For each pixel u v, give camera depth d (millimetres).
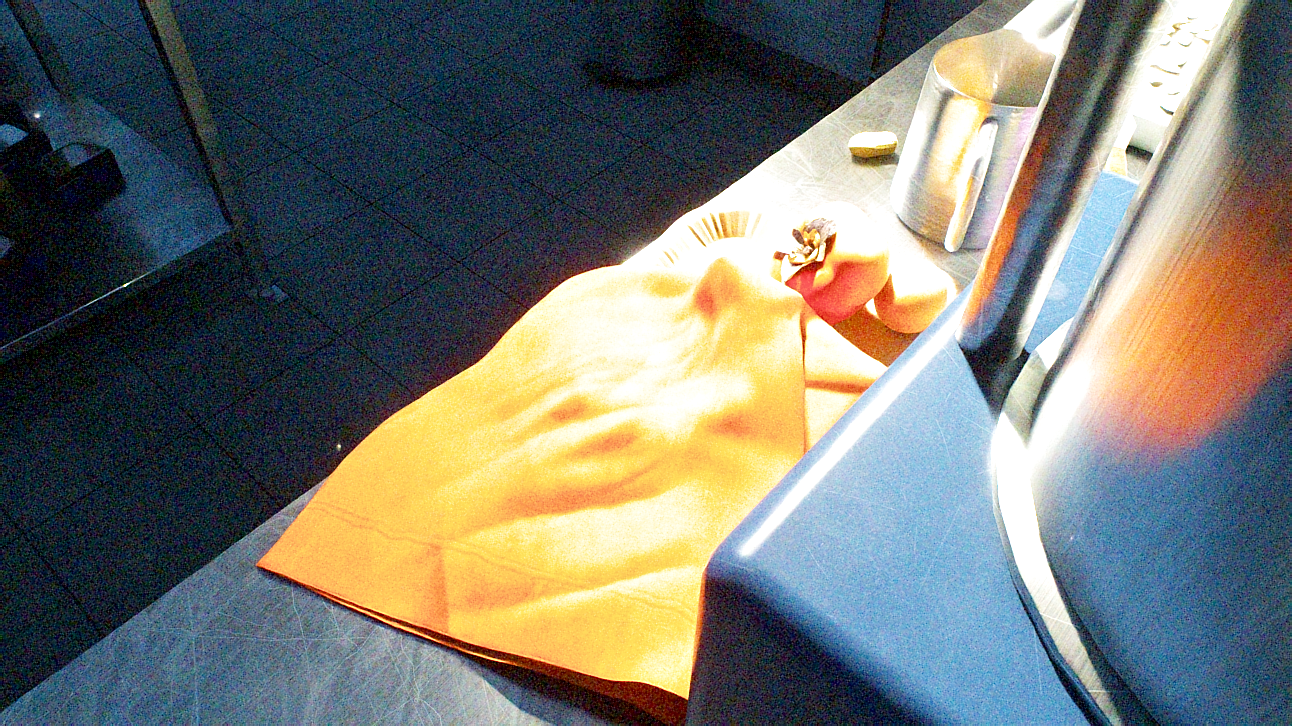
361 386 1732
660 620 416
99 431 1653
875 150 703
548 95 2458
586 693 418
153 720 409
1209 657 198
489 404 528
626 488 481
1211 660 198
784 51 2424
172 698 416
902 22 2152
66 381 1736
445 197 2142
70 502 1549
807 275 550
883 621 245
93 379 1740
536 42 2657
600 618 419
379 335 1826
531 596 432
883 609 247
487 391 533
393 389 1727
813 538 262
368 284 1930
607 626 417
